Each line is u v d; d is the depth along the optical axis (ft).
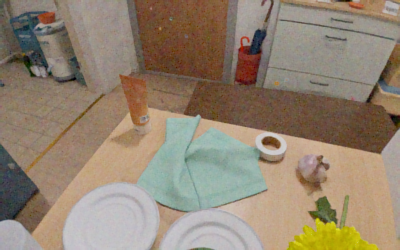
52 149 5.322
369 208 1.135
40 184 4.557
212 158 1.384
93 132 5.764
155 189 1.255
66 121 6.111
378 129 3.637
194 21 6.242
